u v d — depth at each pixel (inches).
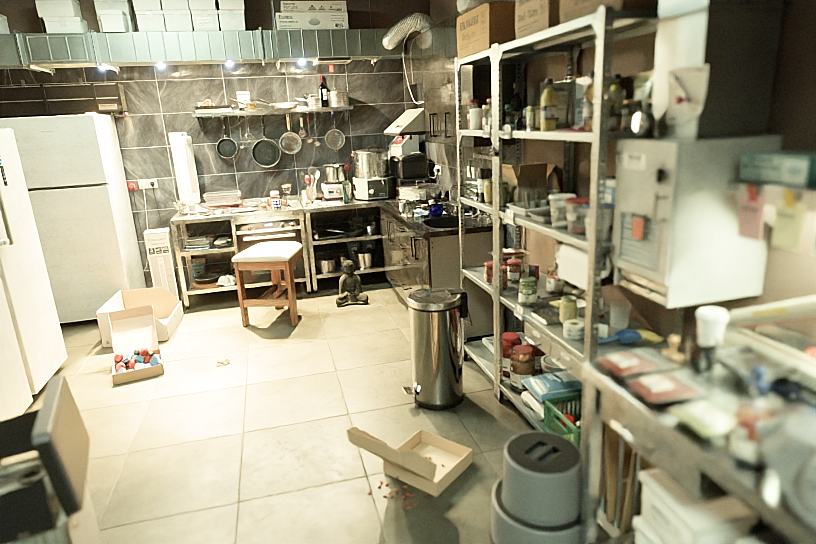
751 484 45.50
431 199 194.91
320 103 211.40
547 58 123.15
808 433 43.35
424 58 168.70
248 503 97.51
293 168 222.95
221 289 205.25
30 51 160.97
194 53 171.91
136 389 142.86
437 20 193.16
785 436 43.65
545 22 92.67
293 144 217.72
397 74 223.83
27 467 81.23
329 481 102.32
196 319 192.98
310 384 140.64
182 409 131.44
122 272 191.14
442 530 88.77
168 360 159.82
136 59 168.36
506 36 110.19
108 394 140.93
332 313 191.89
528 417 112.19
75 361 162.54
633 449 77.67
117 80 199.51
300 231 207.12
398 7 196.97
